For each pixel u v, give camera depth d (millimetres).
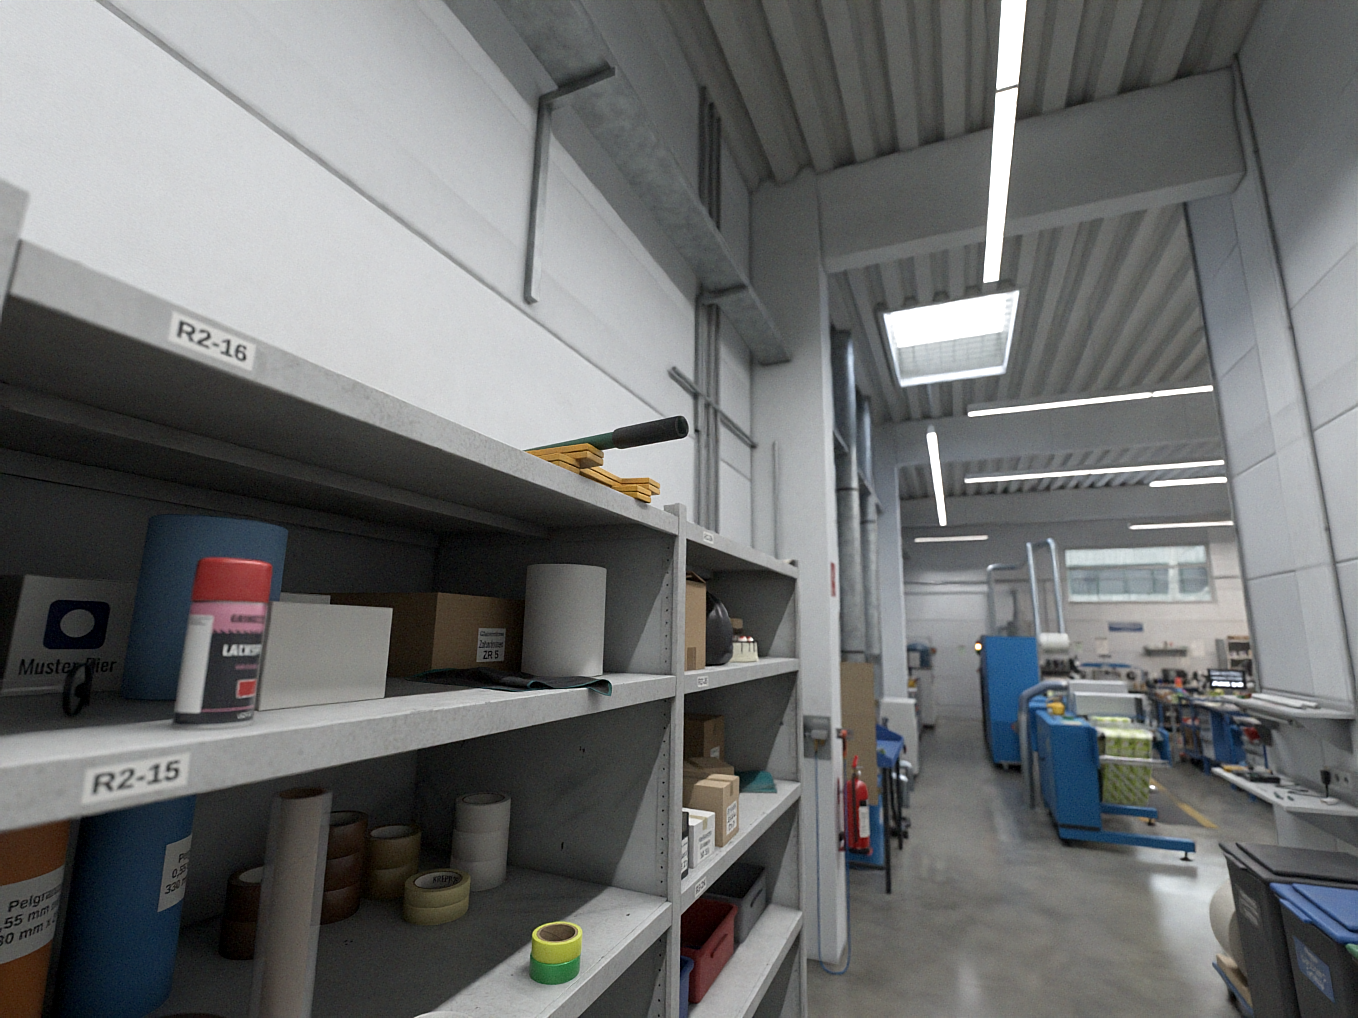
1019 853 5147
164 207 1037
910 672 11674
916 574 14575
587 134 2378
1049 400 5744
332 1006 785
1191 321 6158
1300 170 2820
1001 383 7803
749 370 4202
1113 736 5245
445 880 1109
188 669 487
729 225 3990
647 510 1128
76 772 377
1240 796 7019
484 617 1137
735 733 2181
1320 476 2850
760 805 1769
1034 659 8390
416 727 621
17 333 484
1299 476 3026
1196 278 4037
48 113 898
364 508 1198
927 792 7151
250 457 796
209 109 1112
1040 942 3630
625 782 1219
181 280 1057
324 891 1010
